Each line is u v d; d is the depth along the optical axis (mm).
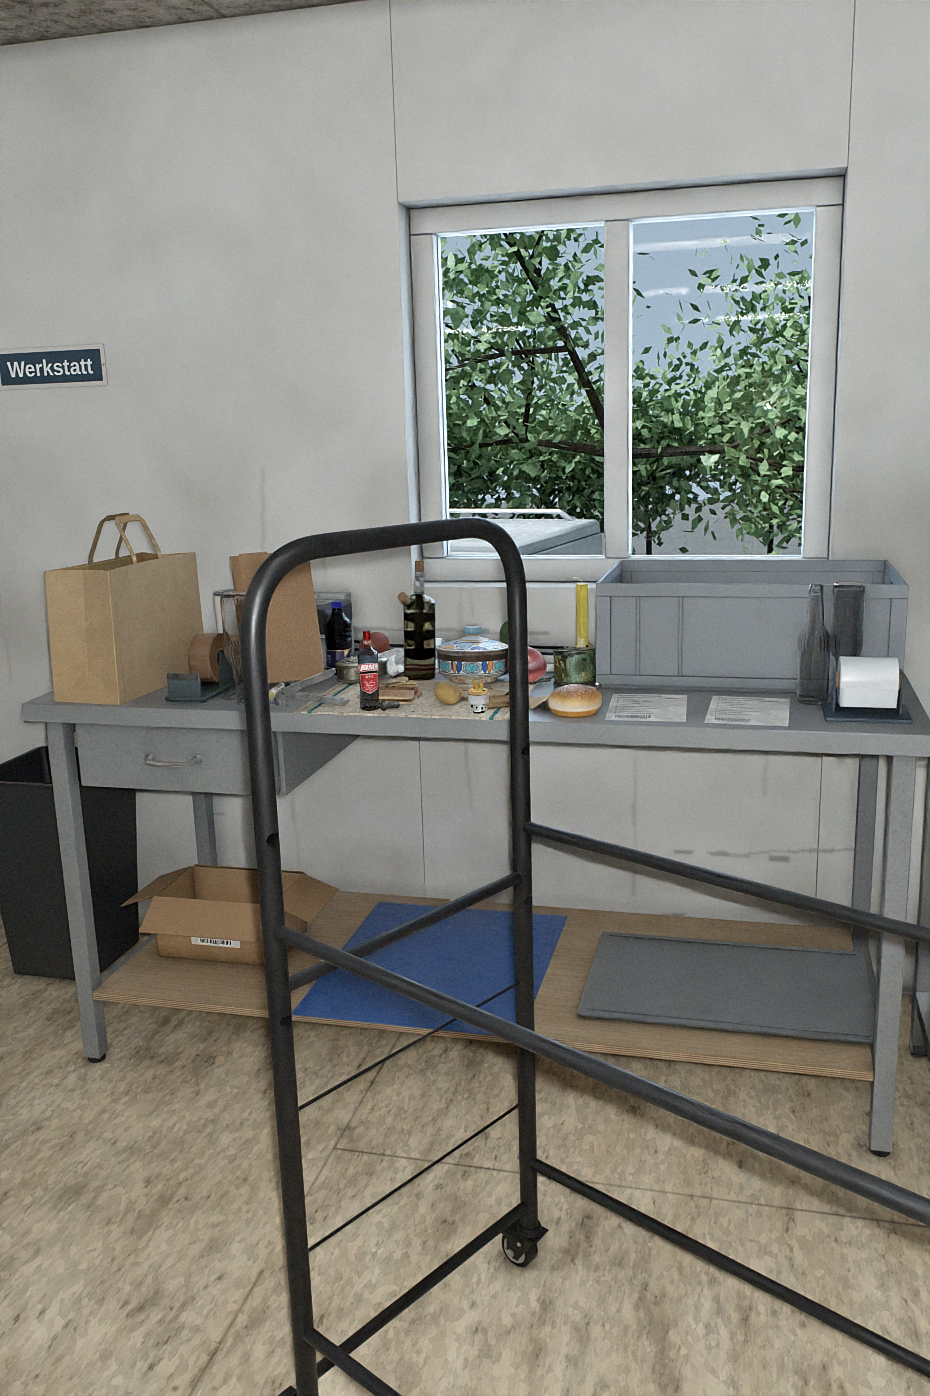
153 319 2889
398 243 2700
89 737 2421
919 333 2476
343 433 2838
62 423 3016
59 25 2697
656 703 2247
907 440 2531
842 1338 1778
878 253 2460
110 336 2927
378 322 2754
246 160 2741
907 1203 891
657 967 2577
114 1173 2225
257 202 2758
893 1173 2158
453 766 2970
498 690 2359
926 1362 1461
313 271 2763
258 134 2720
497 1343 1788
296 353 2820
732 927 2799
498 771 2943
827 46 2394
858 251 2468
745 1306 1847
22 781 3118
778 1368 1726
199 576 3021
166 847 3239
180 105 2749
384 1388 1446
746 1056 2235
